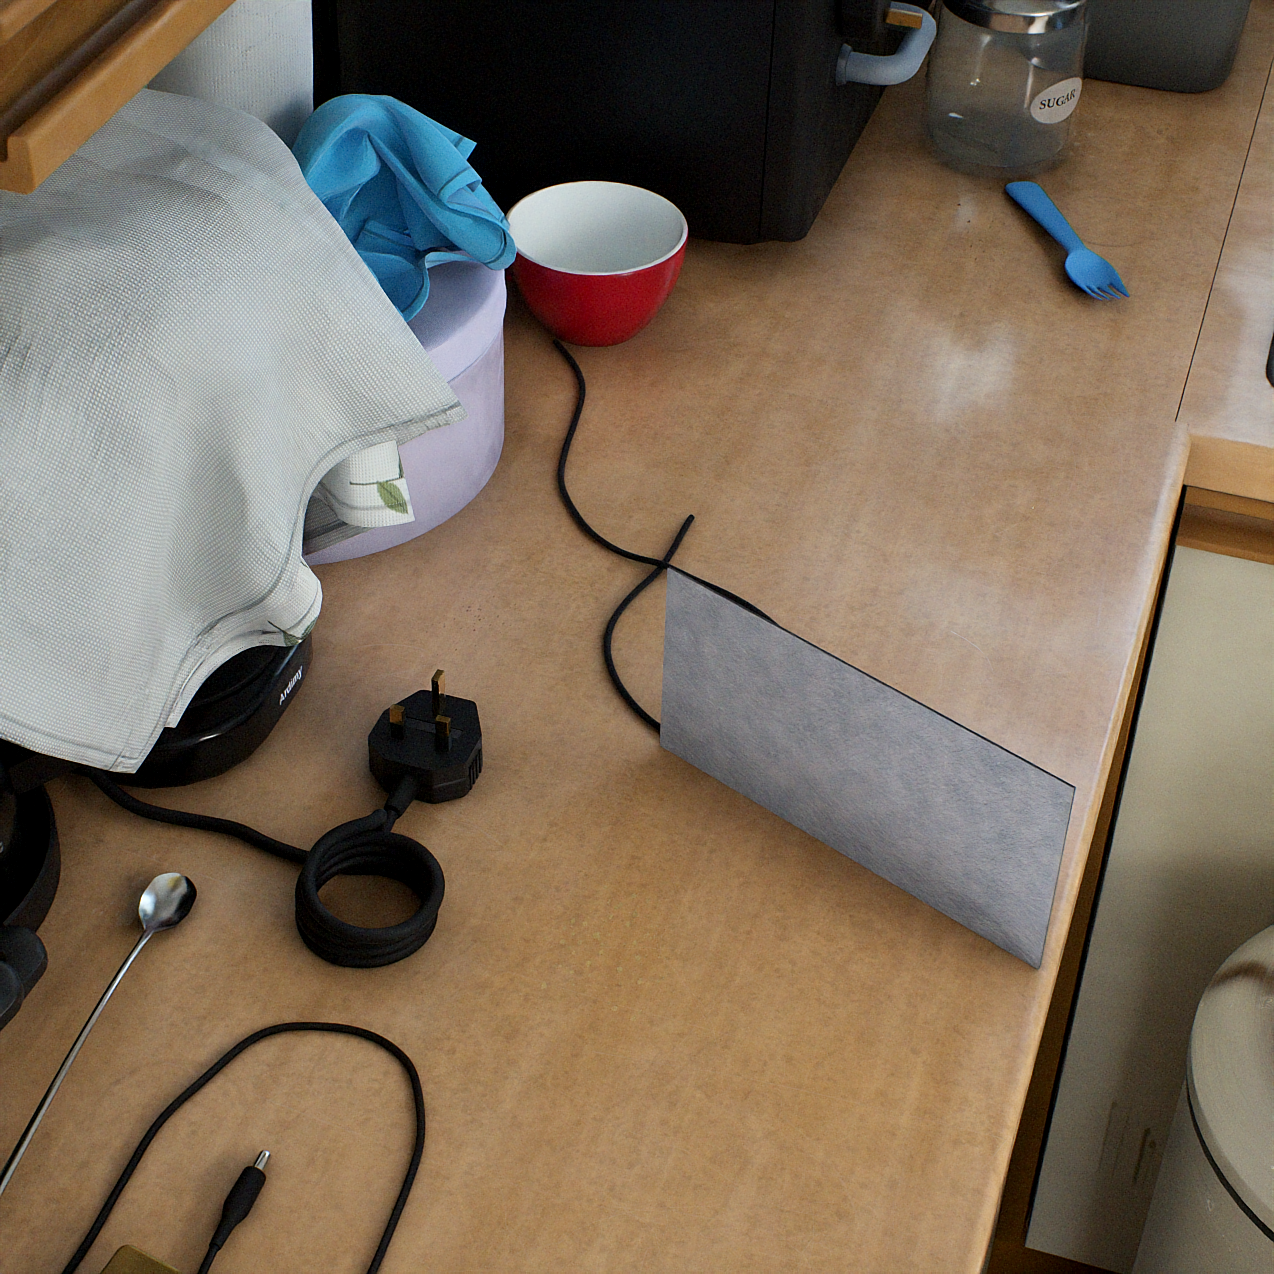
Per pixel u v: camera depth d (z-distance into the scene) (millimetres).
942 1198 933
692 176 1430
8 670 937
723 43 1370
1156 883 1574
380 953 1010
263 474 961
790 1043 991
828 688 1027
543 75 1420
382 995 1006
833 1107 966
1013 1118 966
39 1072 970
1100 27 1635
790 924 1043
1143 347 1404
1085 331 1416
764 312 1424
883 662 1180
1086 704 1159
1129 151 1588
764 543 1251
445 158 1181
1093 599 1222
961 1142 954
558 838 1080
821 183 1452
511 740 1129
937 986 1017
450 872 1062
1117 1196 1775
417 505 1235
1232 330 1421
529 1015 999
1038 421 1343
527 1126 955
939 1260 911
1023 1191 1807
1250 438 1335
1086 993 1656
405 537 1242
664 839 1081
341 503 1032
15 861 1023
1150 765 1514
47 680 947
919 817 1029
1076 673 1177
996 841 1003
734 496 1282
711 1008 1005
